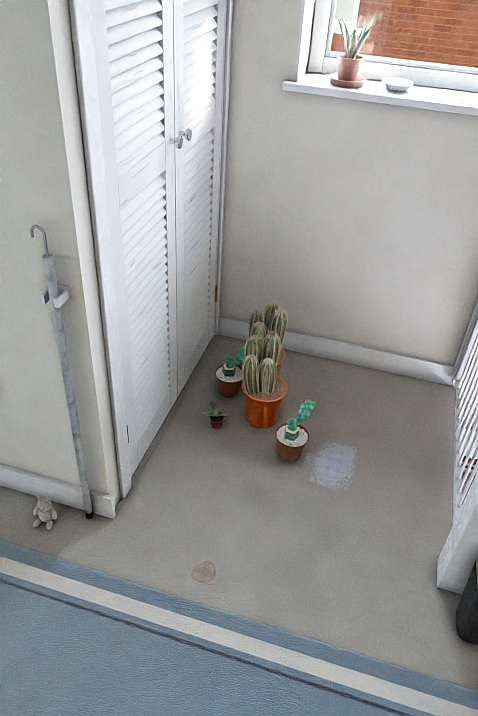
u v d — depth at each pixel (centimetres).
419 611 168.2
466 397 215.8
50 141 117.3
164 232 180.5
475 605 151.2
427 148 198.6
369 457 214.1
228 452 212.4
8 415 174.1
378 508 196.2
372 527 190.1
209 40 181.3
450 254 217.6
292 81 198.0
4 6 104.4
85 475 174.6
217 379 231.0
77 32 110.1
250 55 197.7
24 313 147.5
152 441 214.6
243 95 205.9
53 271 132.3
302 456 212.8
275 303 226.5
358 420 229.2
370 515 193.8
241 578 173.4
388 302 236.4
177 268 198.6
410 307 234.9
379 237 221.7
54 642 155.2
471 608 153.2
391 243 221.7
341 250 229.2
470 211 206.5
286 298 249.2
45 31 104.8
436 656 158.3
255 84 202.7
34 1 102.4
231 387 231.0
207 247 228.5
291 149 212.0
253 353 209.4
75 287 137.7
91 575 170.6
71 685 147.1
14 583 167.5
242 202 229.5
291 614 165.4
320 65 208.0
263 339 226.5
